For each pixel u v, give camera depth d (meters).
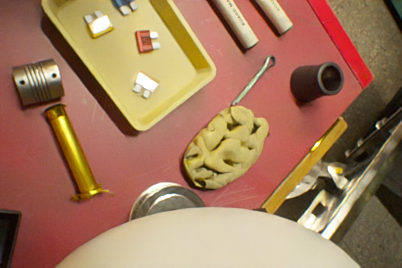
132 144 0.312
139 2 0.312
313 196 1.467
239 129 0.331
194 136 0.336
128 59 0.308
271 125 0.371
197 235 0.060
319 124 0.396
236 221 0.065
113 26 0.303
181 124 0.331
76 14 0.291
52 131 0.286
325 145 0.427
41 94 0.260
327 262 0.057
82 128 0.296
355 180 1.124
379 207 1.619
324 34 0.399
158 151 0.322
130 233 0.065
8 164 0.274
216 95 0.345
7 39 0.273
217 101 0.346
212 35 0.343
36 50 0.282
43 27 0.284
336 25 0.406
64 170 0.290
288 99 0.379
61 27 0.267
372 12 1.602
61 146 0.278
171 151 0.327
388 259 1.642
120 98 0.305
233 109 0.333
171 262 0.052
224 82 0.349
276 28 0.367
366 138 1.279
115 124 0.306
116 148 0.307
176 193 0.305
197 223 0.064
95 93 0.300
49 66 0.260
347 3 1.542
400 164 1.304
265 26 0.368
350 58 0.415
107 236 0.068
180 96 0.309
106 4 0.300
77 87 0.294
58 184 0.288
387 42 1.641
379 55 1.620
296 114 0.384
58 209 0.288
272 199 0.396
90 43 0.295
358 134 1.568
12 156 0.275
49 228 0.285
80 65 0.295
